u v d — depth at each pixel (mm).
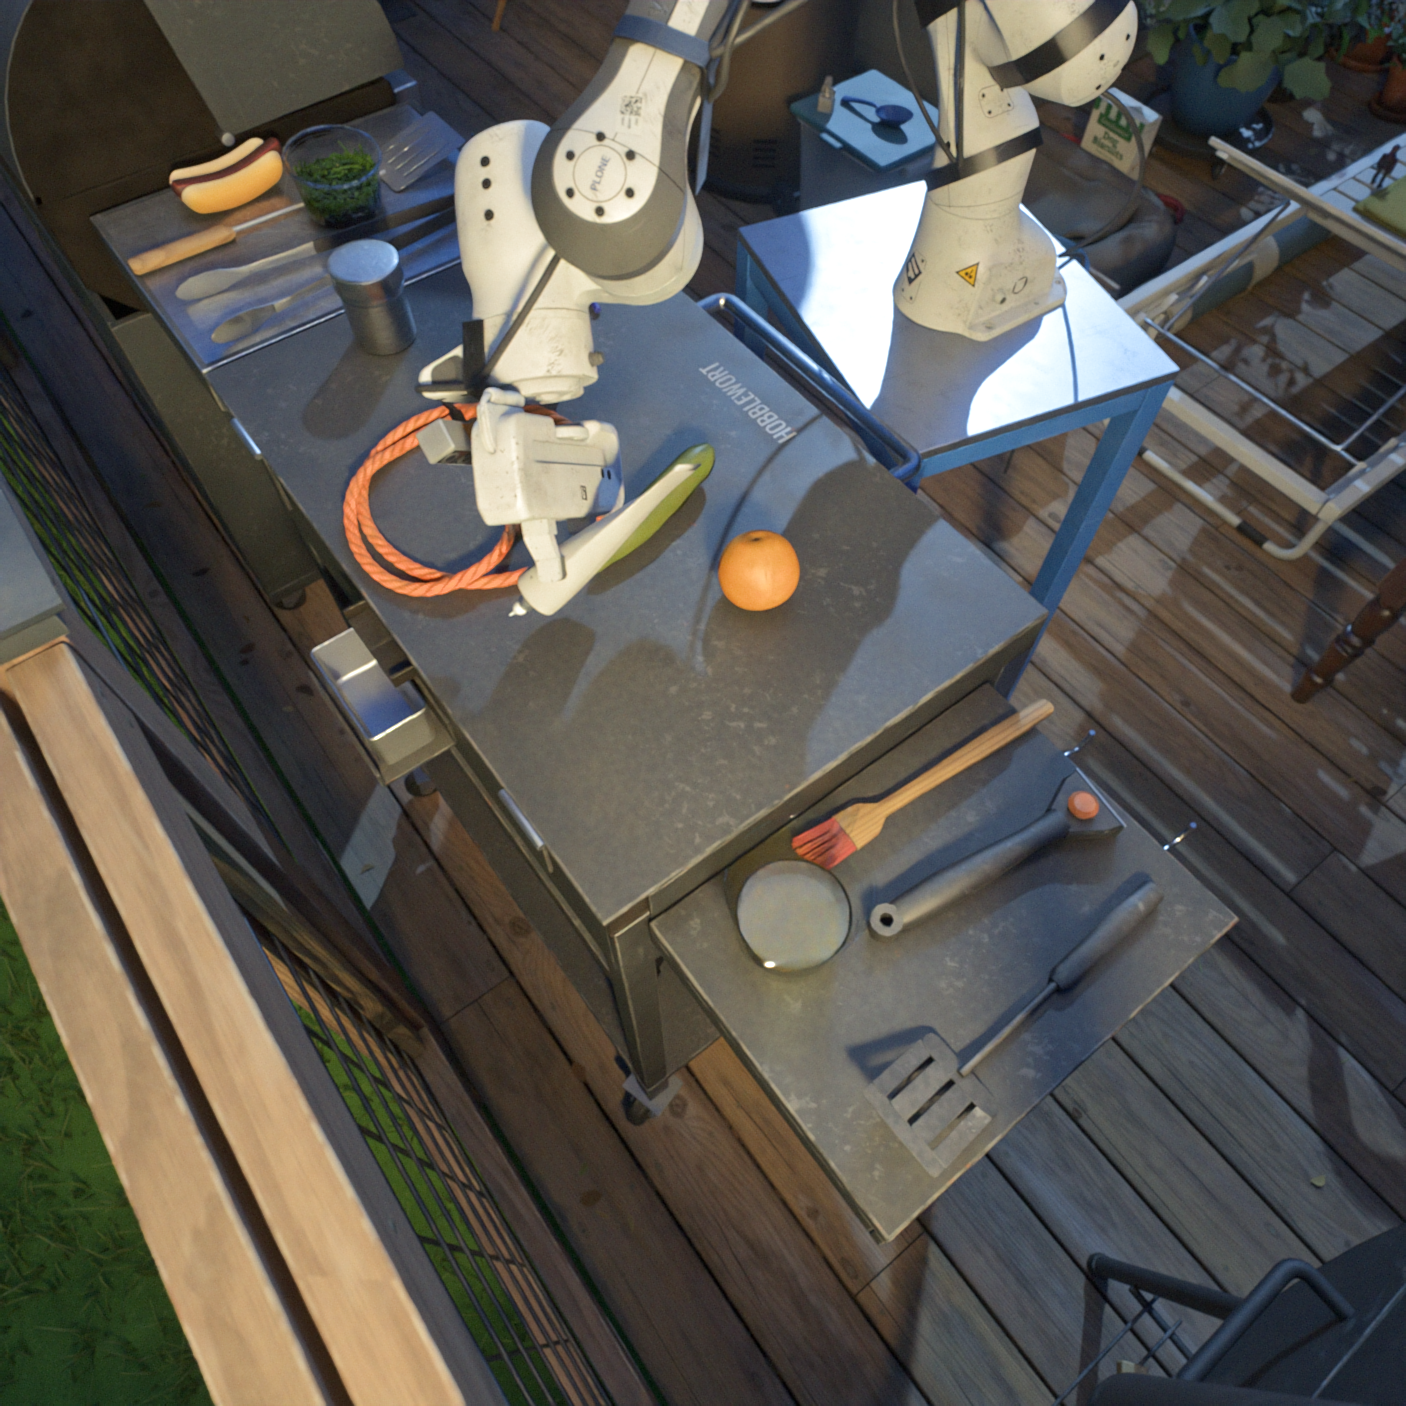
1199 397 2410
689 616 897
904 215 1382
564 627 890
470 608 900
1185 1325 1437
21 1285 1792
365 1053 1414
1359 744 1926
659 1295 1452
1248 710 1963
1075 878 864
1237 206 2802
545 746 829
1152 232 2507
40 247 2675
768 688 859
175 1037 536
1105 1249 1486
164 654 1809
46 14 1130
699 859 781
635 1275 1465
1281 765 1902
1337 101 3081
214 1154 485
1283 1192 1527
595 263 649
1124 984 817
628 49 621
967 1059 786
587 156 617
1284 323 2551
